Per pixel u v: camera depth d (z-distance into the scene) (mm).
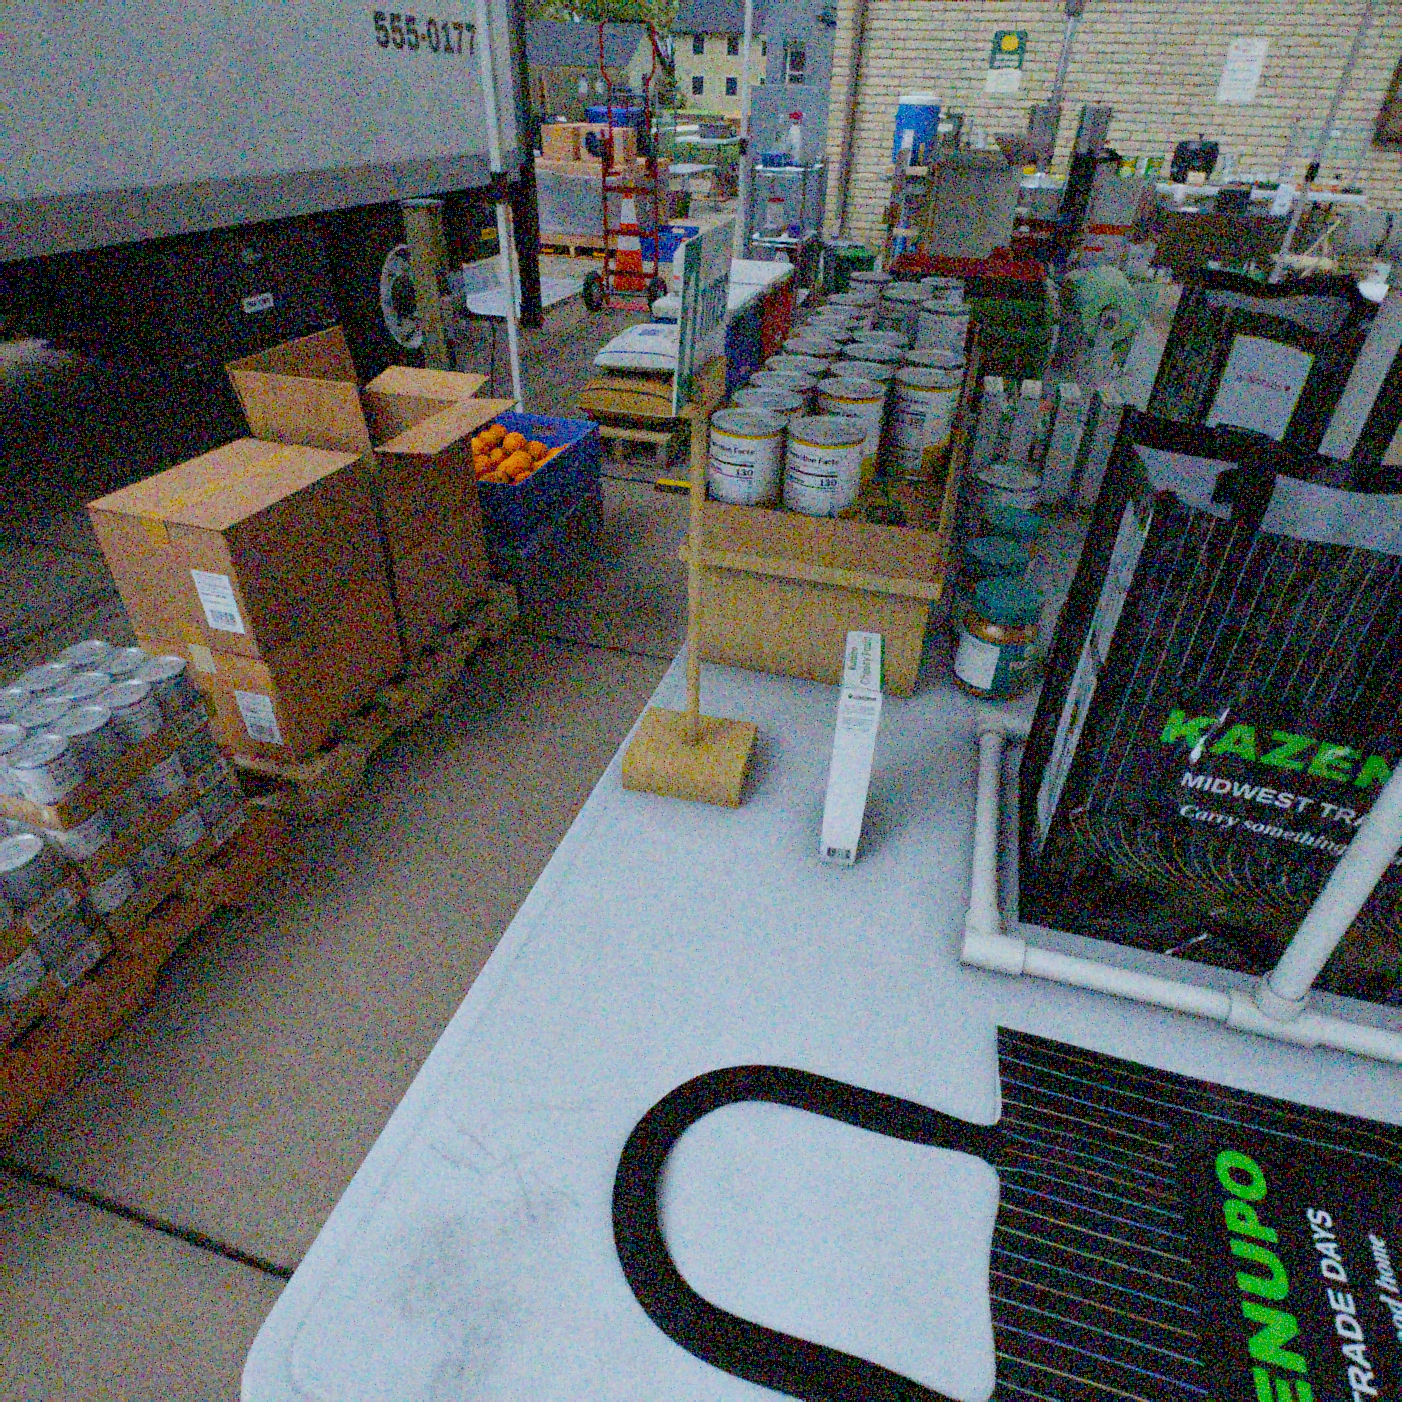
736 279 4796
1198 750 580
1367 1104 582
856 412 960
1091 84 7525
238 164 3182
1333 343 967
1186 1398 446
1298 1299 483
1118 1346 463
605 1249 497
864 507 987
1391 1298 485
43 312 4572
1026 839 767
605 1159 539
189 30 2902
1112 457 684
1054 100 5830
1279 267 4708
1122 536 596
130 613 1695
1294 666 531
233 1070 1375
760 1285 484
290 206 3443
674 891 720
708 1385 446
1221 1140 557
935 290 1536
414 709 2087
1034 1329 469
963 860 758
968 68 7704
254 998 1483
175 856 1543
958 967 665
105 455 3562
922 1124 559
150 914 1626
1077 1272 491
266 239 3397
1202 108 7403
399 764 2001
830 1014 628
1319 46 7008
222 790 1588
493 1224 506
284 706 1726
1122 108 7551
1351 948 628
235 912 1635
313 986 1506
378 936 1598
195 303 3143
